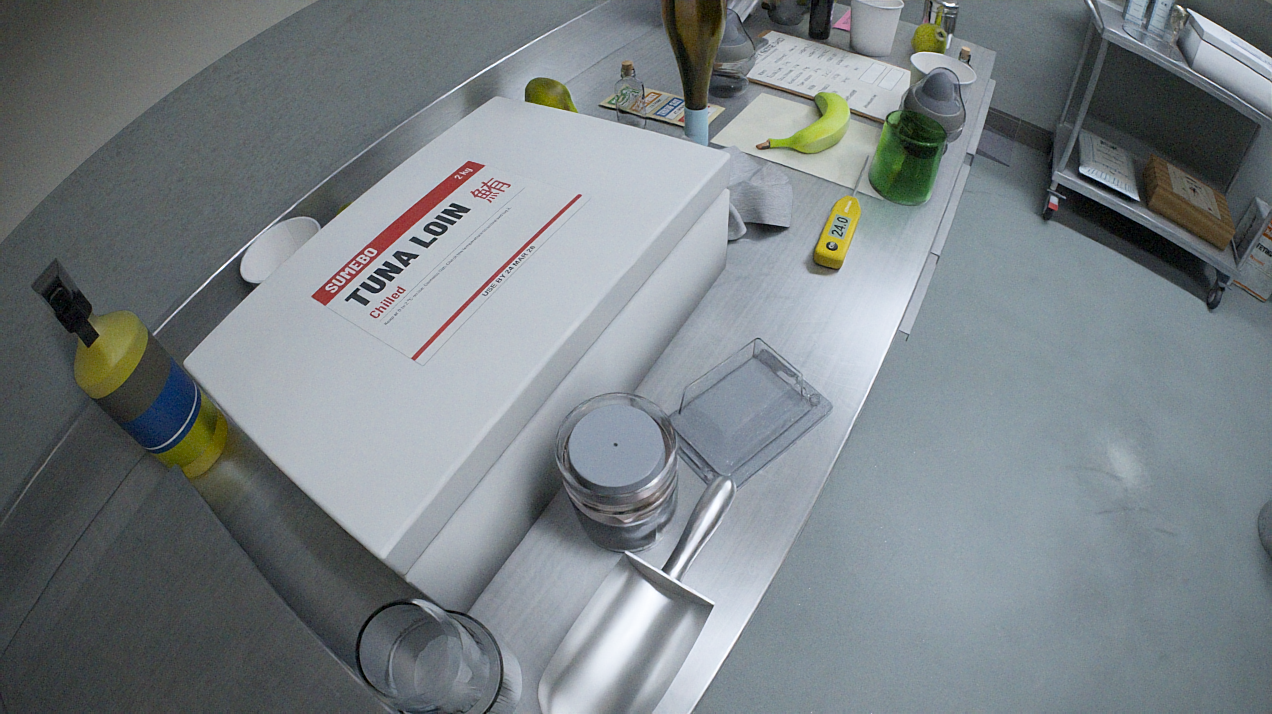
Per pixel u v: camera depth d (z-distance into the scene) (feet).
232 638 1.179
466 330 1.309
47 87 0.984
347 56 1.906
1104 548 3.881
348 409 1.199
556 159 1.692
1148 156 6.093
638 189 1.574
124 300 1.516
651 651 1.284
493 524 1.320
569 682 1.230
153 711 1.032
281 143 1.845
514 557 1.460
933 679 3.525
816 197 2.238
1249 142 4.643
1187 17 3.927
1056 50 6.058
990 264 5.884
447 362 1.258
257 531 1.518
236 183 1.752
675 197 1.543
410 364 1.262
